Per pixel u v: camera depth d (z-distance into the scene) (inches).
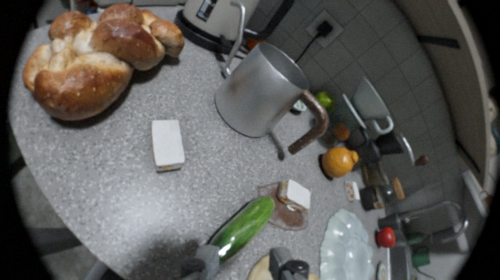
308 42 16.20
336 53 15.58
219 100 8.46
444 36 6.09
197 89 8.60
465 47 4.40
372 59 14.02
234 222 5.16
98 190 3.55
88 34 3.50
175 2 13.30
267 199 6.40
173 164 5.05
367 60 14.37
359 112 11.70
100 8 7.06
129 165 4.64
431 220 21.39
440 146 14.22
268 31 12.46
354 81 16.47
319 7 13.28
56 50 2.59
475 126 6.86
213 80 9.87
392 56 12.66
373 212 15.65
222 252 4.16
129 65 5.15
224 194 6.43
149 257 3.53
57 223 13.97
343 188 13.26
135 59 5.03
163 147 4.98
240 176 7.41
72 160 3.29
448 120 12.04
